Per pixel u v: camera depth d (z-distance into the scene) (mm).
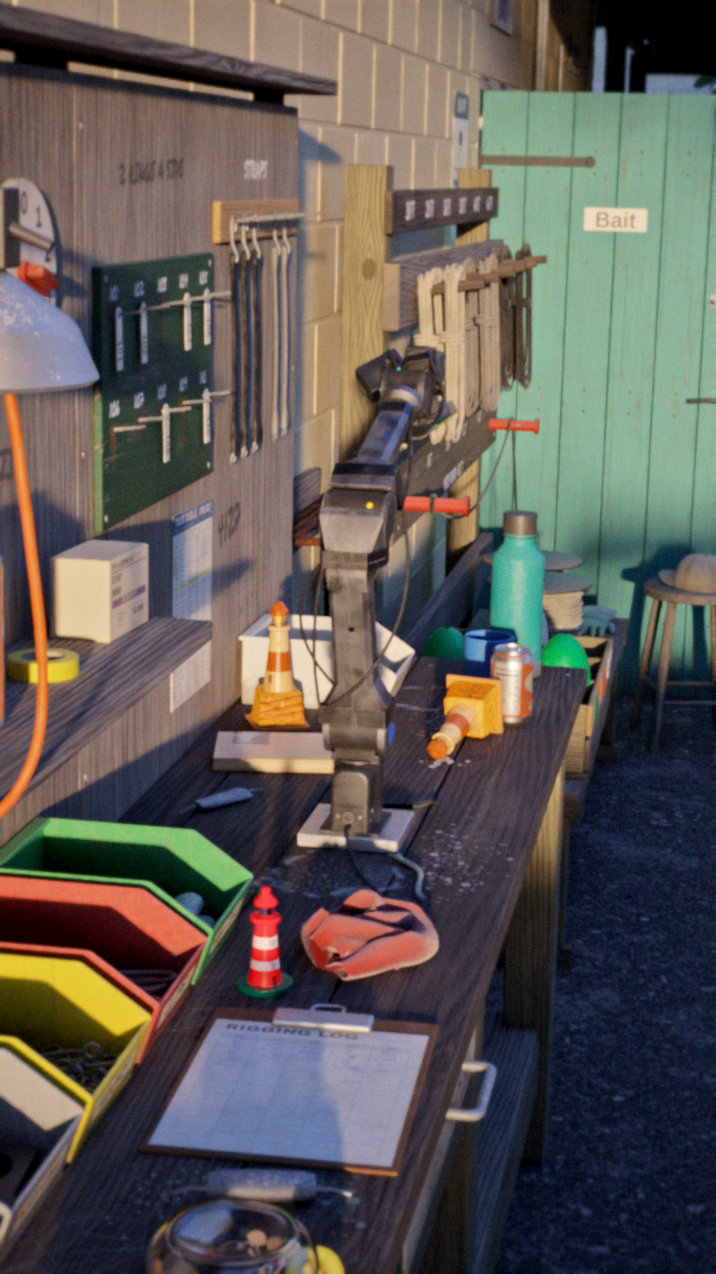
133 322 2564
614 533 6884
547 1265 3343
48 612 2349
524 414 6865
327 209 4373
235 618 3248
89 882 2144
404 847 2603
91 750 2543
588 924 4869
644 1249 3400
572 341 6780
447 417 2893
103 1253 1614
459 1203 2479
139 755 2757
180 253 2800
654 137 6585
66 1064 1898
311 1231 1655
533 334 6802
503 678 3149
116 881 2138
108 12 2827
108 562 2216
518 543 3431
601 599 6941
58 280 2188
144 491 2659
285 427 3402
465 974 2193
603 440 6826
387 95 4996
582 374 6795
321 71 4231
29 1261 1600
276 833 2643
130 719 2704
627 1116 3879
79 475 2429
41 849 2331
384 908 2290
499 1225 3061
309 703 3260
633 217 6650
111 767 2632
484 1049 3534
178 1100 1871
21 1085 1723
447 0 5846
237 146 3072
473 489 6102
